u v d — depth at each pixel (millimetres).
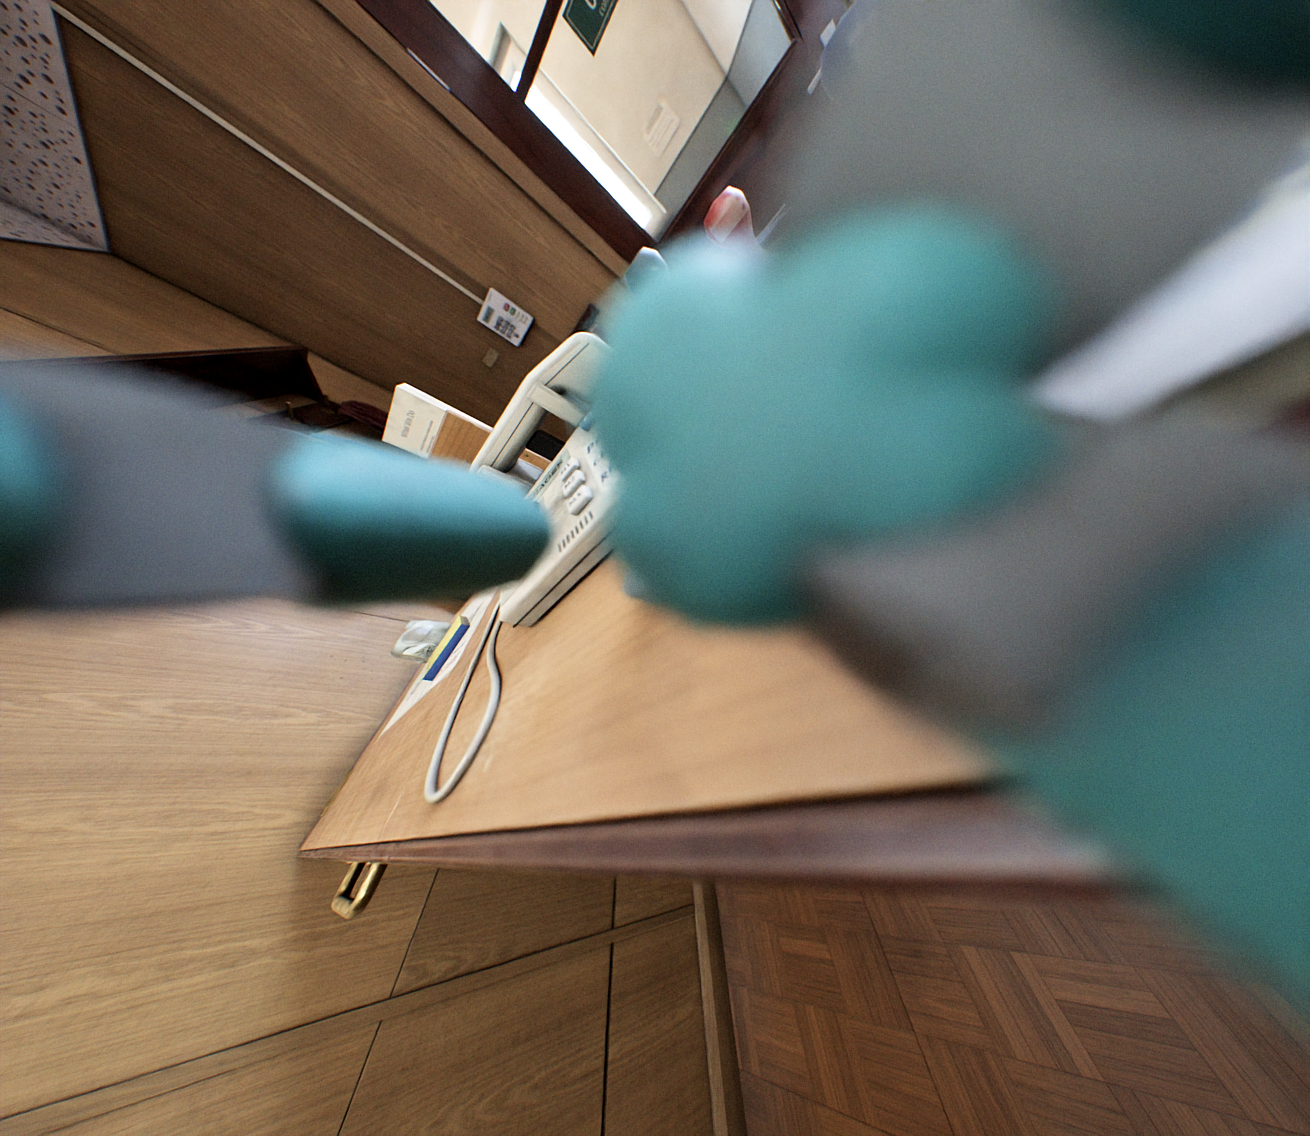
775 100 1004
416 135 1002
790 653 63
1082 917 493
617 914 732
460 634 467
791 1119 586
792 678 60
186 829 497
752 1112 623
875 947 623
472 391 1596
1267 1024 379
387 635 841
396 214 1125
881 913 641
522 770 117
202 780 534
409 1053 481
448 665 417
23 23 818
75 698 517
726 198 210
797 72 969
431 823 155
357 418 1171
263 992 449
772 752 55
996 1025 496
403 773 261
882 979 597
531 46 904
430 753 232
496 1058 520
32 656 520
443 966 550
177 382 847
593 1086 557
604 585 160
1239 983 399
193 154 996
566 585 188
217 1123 383
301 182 1054
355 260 1205
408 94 945
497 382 1573
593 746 94
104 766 493
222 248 1154
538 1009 578
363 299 1293
